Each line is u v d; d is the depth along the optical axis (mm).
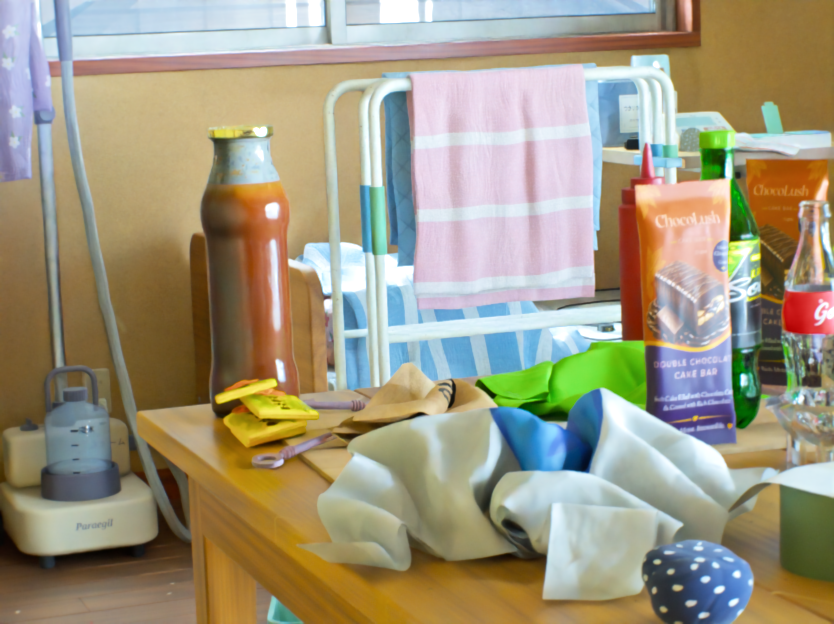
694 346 1496
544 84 3345
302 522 1357
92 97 4394
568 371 1731
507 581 1194
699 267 1492
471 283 3330
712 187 1501
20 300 4389
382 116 4630
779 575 1184
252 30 4596
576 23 4840
